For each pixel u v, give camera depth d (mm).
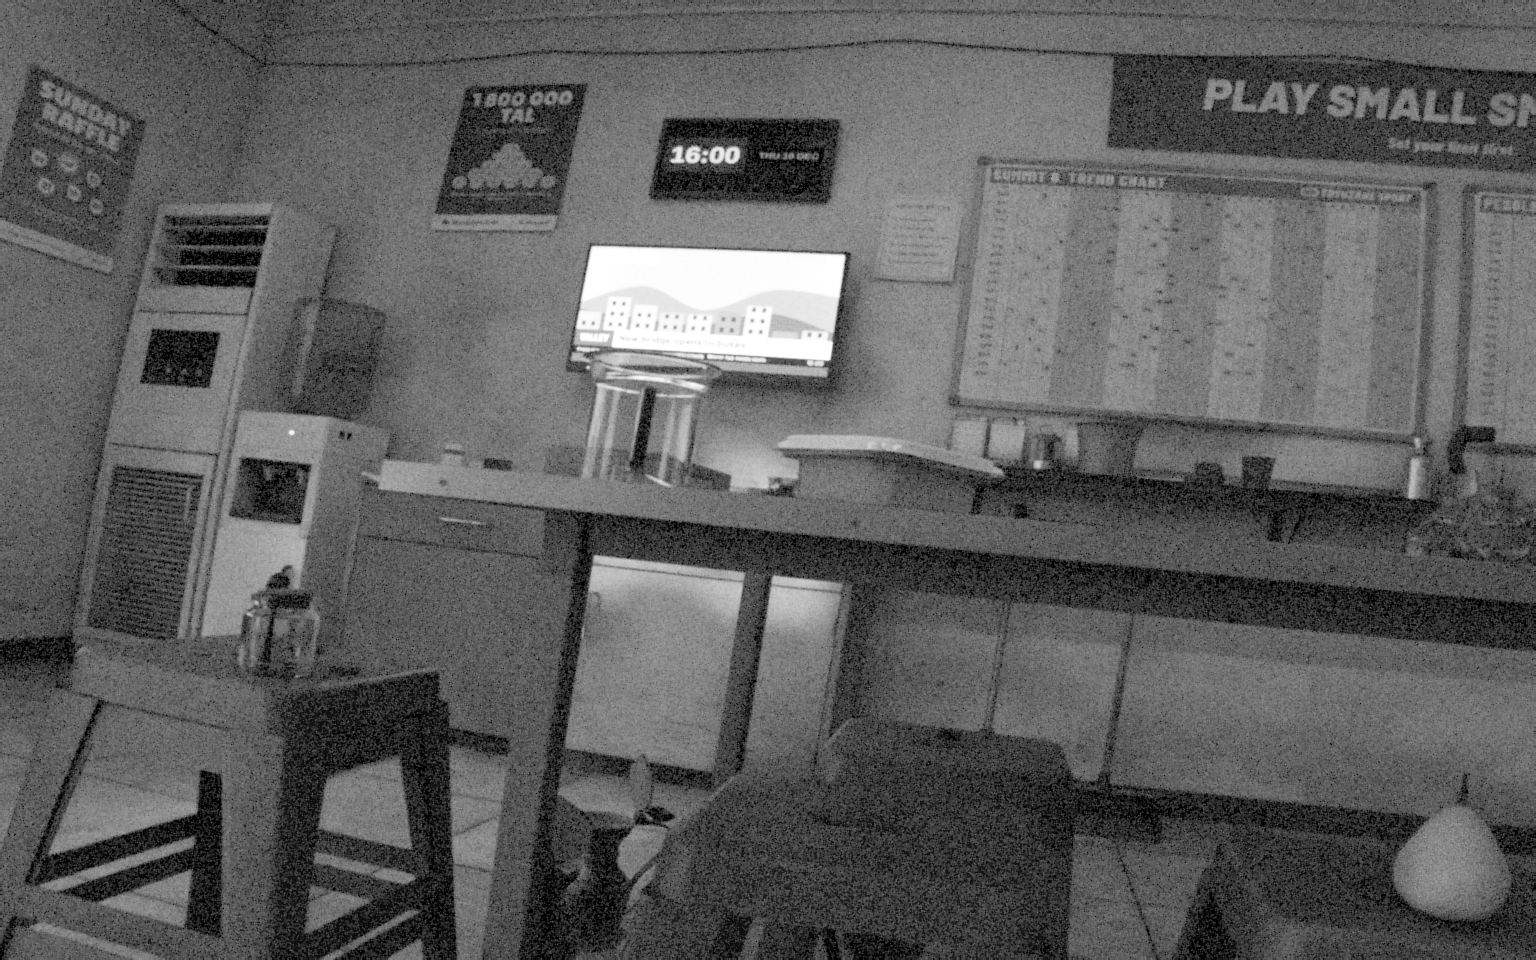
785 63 2988
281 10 3440
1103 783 2465
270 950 813
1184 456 2621
